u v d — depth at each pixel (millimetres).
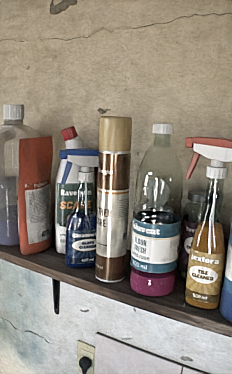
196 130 748
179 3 716
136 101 809
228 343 786
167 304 634
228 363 794
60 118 932
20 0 940
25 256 818
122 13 788
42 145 830
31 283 1102
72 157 720
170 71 755
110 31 813
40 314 1106
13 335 1205
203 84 722
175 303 638
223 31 681
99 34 829
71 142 797
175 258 656
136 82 801
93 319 991
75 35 865
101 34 826
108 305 953
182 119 760
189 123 753
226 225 747
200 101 732
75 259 758
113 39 812
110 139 652
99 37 831
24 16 941
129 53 797
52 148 867
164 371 880
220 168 571
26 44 953
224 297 587
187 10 710
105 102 853
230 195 733
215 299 609
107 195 675
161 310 631
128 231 880
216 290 605
